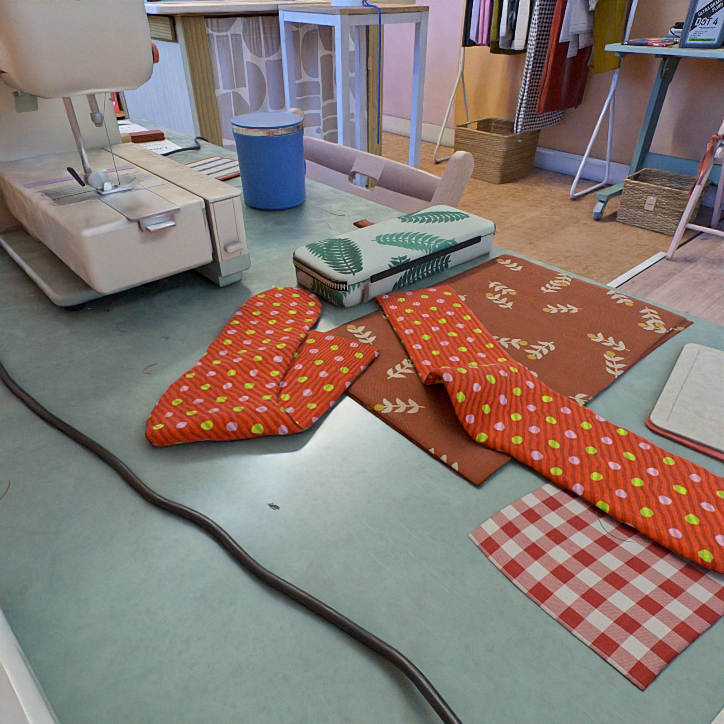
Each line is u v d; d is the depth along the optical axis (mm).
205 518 285
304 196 701
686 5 2599
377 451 332
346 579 261
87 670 228
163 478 315
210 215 461
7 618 247
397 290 507
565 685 222
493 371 362
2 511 296
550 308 472
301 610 249
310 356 405
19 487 310
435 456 328
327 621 244
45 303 487
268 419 336
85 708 216
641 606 250
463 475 315
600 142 3126
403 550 275
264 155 640
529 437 332
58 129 564
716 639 238
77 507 298
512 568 265
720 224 2635
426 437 339
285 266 550
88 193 464
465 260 551
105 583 261
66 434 346
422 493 305
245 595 255
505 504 299
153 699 219
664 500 293
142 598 254
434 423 350
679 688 222
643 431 347
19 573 265
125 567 267
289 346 405
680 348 425
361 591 256
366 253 493
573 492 305
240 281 523
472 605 250
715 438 335
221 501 301
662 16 2684
